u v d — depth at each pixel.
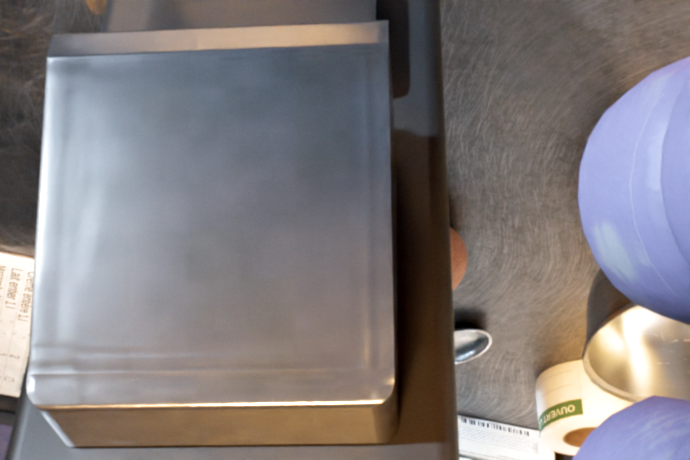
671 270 0.050
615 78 0.486
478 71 0.484
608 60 0.476
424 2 0.338
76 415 0.239
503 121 0.514
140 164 0.249
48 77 0.256
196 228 0.244
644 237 0.051
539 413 0.744
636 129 0.051
